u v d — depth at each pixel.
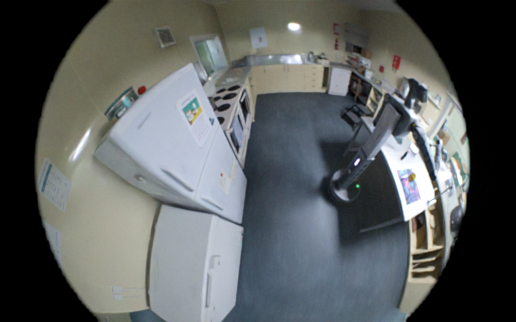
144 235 0.724
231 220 1.191
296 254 1.156
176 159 0.494
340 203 1.269
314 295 0.793
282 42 2.177
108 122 0.446
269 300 0.876
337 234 1.151
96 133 0.358
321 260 1.036
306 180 1.634
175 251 0.639
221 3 1.170
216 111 1.420
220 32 1.879
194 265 0.579
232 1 1.147
